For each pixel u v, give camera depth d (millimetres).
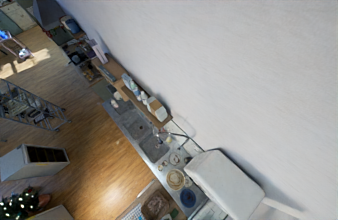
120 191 2250
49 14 1826
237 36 266
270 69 259
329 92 212
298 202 486
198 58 395
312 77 217
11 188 2449
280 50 226
